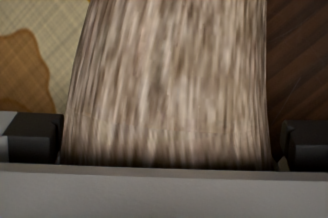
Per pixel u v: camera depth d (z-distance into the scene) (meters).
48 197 0.078
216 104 0.110
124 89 0.113
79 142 0.119
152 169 0.088
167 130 0.111
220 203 0.077
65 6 0.385
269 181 0.083
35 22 0.397
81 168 0.087
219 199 0.078
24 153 0.123
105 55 0.115
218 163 0.110
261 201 0.078
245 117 0.112
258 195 0.079
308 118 0.343
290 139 0.127
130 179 0.083
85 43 0.120
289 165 0.127
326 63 0.333
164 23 0.110
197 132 0.110
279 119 0.350
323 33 0.330
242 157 0.112
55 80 0.400
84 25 0.123
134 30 0.112
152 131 0.111
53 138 0.126
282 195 0.080
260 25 0.115
